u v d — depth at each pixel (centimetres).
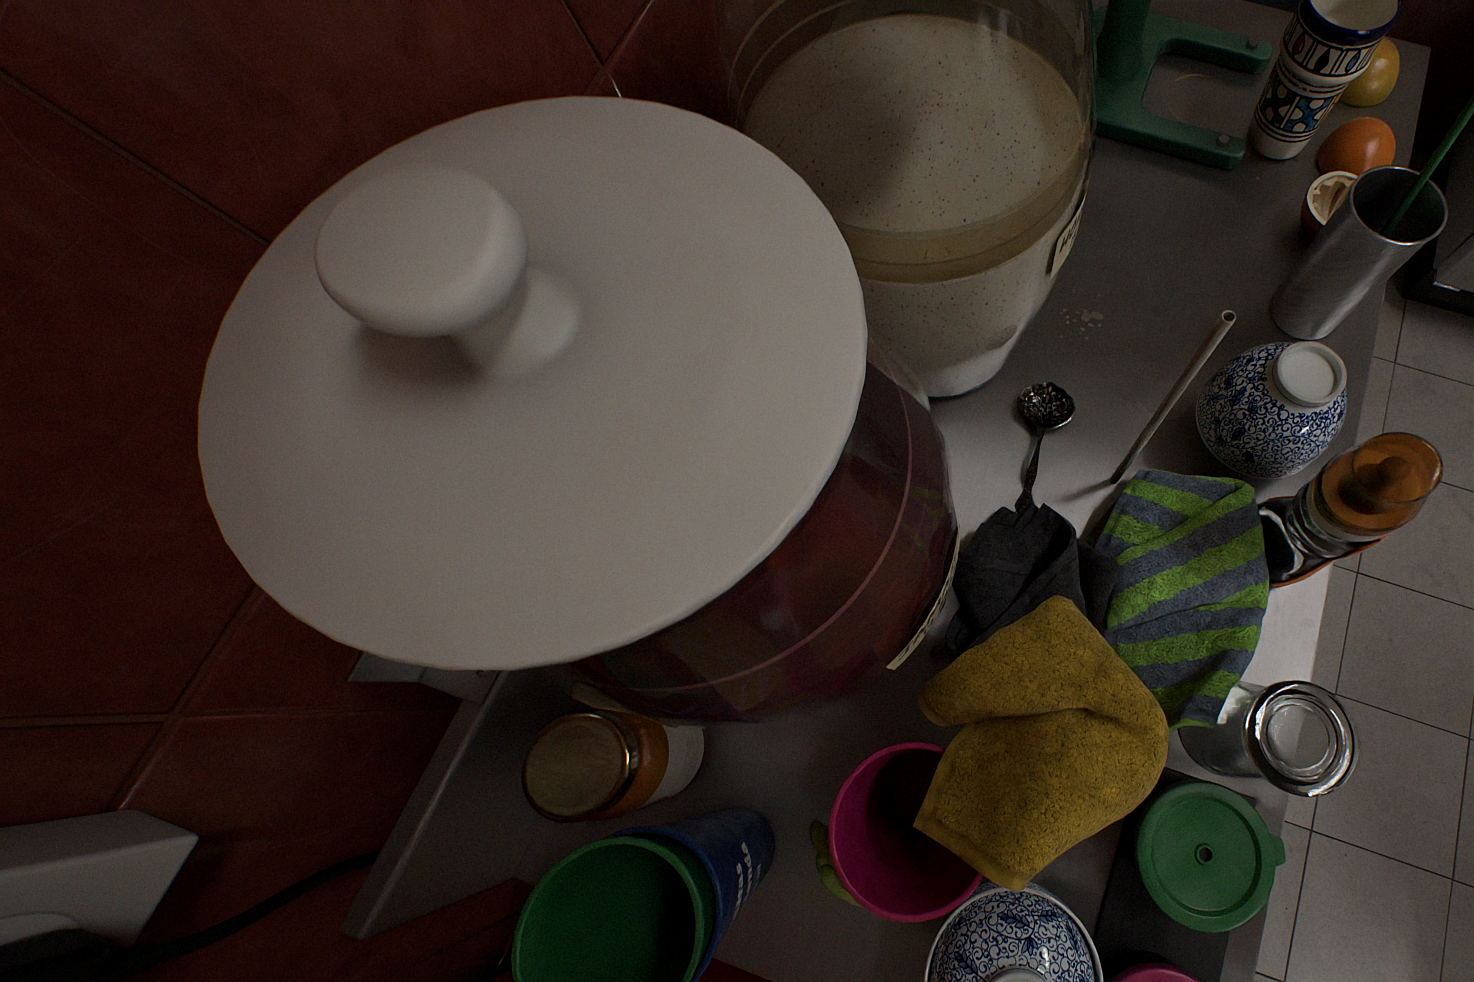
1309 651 43.2
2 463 17.1
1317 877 116.7
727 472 13.4
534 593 12.7
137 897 20.9
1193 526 38.9
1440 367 146.1
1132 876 38.9
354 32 21.4
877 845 33.3
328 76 21.1
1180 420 47.8
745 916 38.5
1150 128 53.4
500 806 35.6
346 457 13.1
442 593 12.7
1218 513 38.4
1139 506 41.7
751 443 13.6
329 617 12.8
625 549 12.9
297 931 30.3
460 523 12.7
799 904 38.7
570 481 13.0
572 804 31.1
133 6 16.8
